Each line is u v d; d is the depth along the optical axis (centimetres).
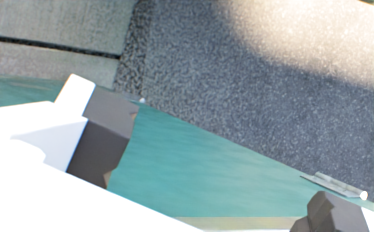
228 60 140.2
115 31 118.8
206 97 139.2
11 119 8.4
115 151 10.3
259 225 41.9
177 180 53.7
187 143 72.7
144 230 6.8
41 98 79.5
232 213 47.7
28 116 8.8
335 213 12.4
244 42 141.7
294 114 159.4
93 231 6.3
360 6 163.9
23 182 6.2
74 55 114.3
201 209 46.6
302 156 165.9
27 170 6.5
